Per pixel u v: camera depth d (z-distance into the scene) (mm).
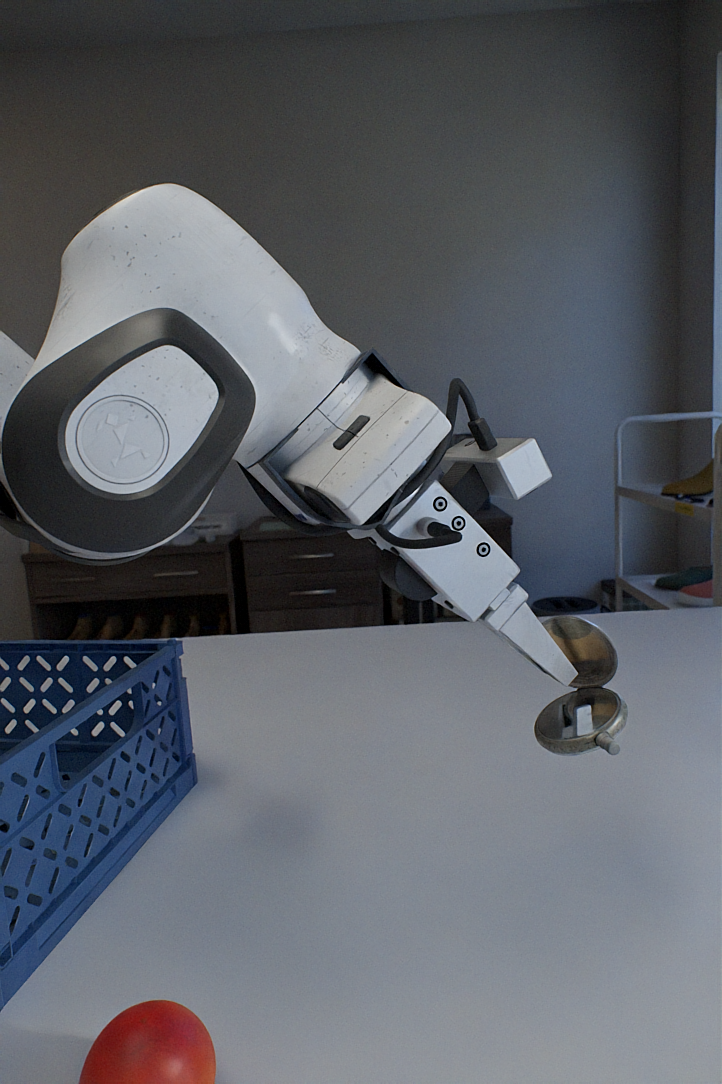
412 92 2866
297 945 423
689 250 2833
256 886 480
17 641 638
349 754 664
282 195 2933
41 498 302
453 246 2948
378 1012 371
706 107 2631
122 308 323
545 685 802
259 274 344
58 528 309
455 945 415
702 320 2756
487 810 555
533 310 2979
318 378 352
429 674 860
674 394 3017
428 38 2836
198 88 2880
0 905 388
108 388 301
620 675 819
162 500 311
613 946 407
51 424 294
